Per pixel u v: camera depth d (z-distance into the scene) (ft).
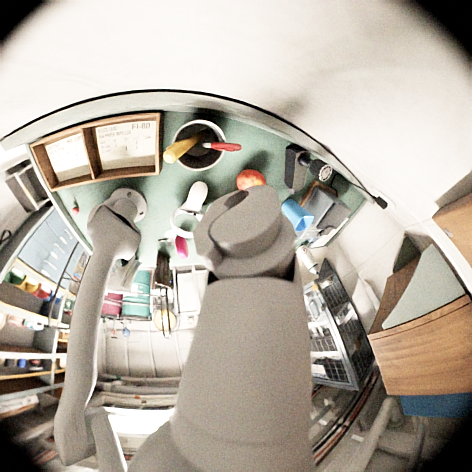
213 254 0.218
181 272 7.523
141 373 3.427
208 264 0.221
